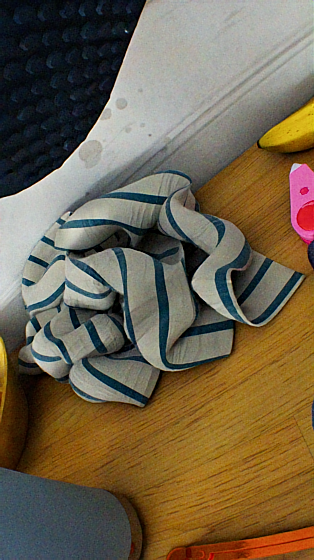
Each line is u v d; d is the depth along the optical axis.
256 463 0.203
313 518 0.161
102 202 0.330
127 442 0.279
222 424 0.234
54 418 0.356
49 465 0.323
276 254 0.280
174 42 0.294
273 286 0.264
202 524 0.200
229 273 0.242
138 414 0.288
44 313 0.373
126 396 0.279
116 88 0.312
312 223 0.246
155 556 0.204
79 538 0.176
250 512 0.186
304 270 0.255
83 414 0.331
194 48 0.300
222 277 0.244
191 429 0.248
